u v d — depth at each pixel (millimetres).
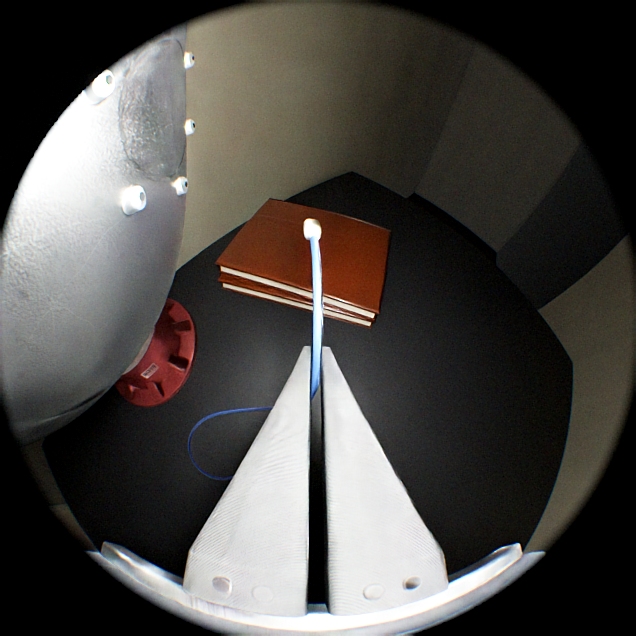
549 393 323
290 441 52
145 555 110
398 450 269
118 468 189
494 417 296
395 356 339
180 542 153
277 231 362
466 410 302
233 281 340
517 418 294
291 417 60
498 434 279
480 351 360
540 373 349
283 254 337
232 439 257
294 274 320
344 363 326
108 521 120
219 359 308
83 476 147
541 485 200
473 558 142
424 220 542
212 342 319
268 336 334
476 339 372
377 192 581
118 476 181
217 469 232
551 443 254
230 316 343
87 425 203
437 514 213
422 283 420
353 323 354
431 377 327
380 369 327
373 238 379
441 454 266
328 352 91
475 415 298
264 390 296
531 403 310
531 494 195
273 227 366
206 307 345
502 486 224
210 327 330
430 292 412
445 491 233
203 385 286
